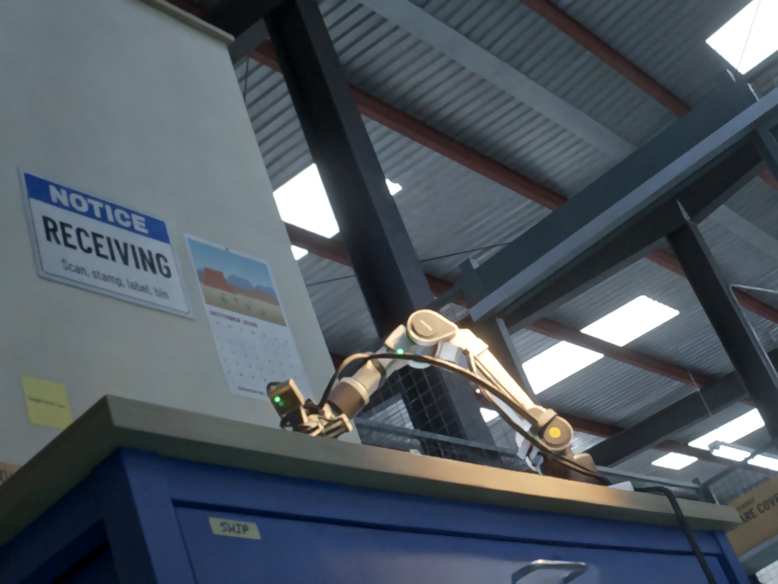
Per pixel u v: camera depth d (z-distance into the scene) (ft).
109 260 8.115
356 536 4.629
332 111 22.055
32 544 3.915
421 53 29.035
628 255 38.139
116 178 8.730
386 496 4.912
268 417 8.638
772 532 22.268
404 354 6.566
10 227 7.442
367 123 30.560
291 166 30.964
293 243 32.852
